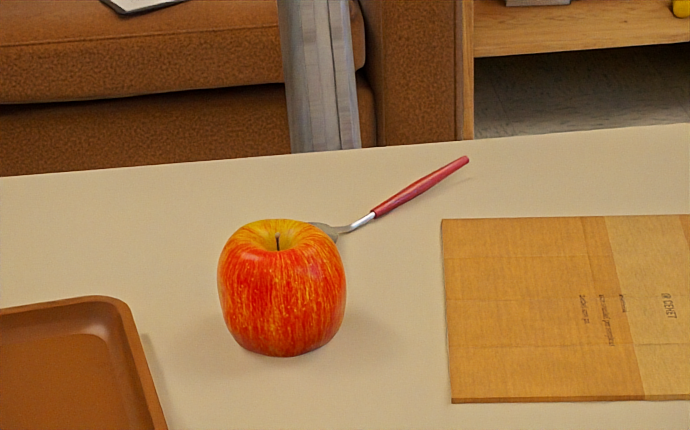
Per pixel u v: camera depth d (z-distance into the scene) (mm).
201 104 2503
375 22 2480
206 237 1185
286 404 1004
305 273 1023
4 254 1173
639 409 988
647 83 3254
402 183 1247
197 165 1284
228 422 990
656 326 1057
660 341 1042
